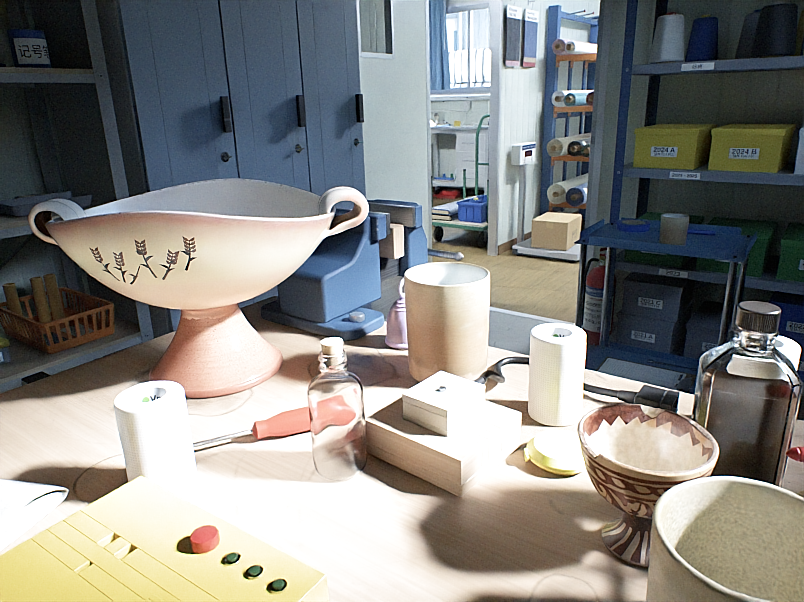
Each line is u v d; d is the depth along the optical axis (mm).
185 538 309
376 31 2905
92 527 319
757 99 2264
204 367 558
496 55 3920
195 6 1608
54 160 1781
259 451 465
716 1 2255
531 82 4354
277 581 276
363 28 2827
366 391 556
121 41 1484
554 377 473
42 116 1751
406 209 777
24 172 1759
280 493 415
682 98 2411
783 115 2229
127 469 400
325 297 679
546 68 4455
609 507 391
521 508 392
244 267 496
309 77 1980
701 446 338
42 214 567
